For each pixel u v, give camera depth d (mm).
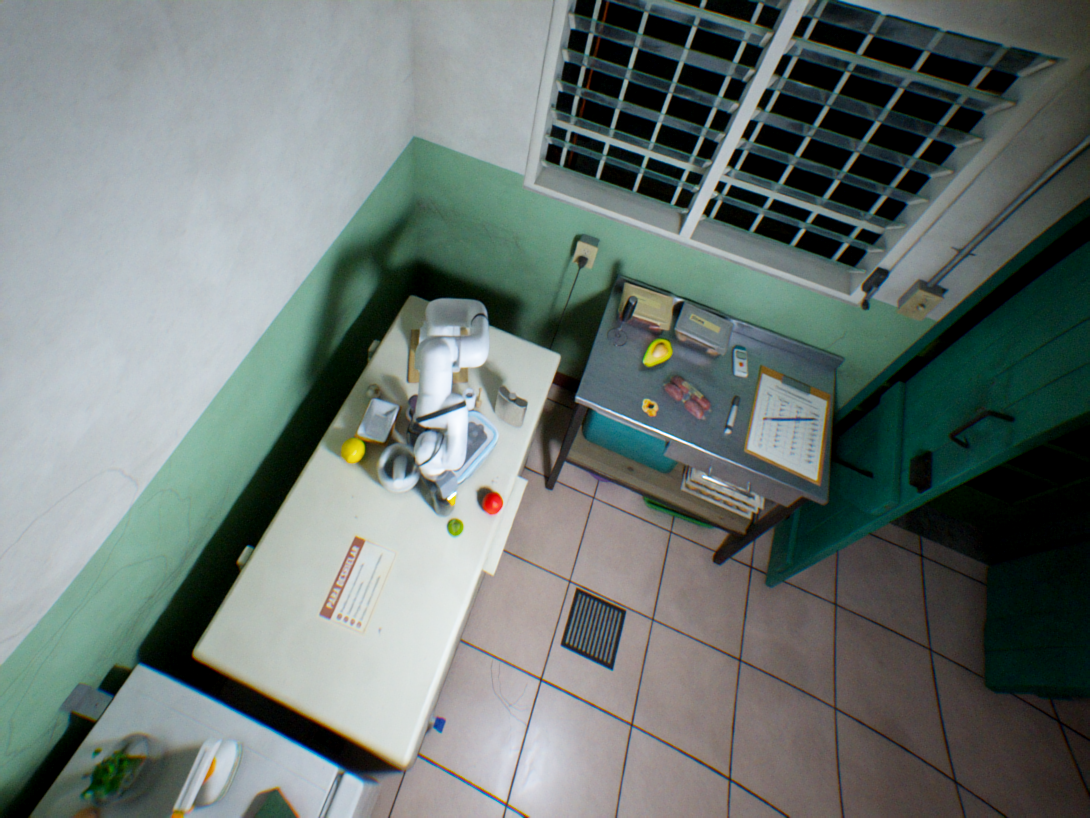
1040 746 2378
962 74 3658
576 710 2228
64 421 1087
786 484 1913
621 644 2365
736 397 2054
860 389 2229
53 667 1328
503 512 1793
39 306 956
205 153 1187
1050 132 1423
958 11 1320
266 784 1399
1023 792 2302
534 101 1867
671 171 3985
